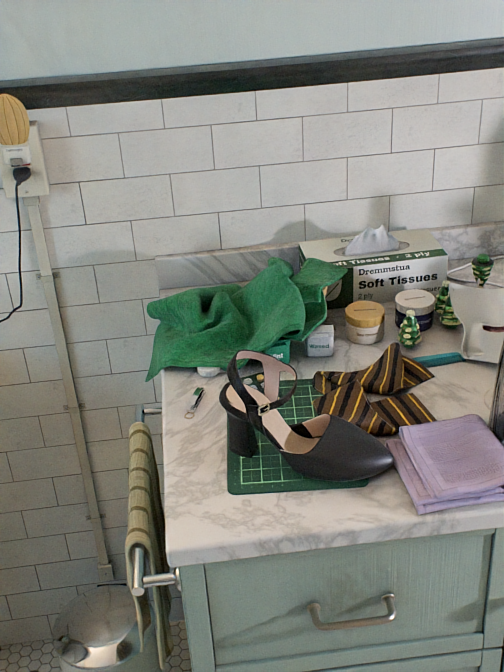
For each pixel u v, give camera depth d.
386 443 1.097
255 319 1.340
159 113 1.382
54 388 1.621
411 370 1.249
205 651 1.100
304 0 1.333
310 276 1.355
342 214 1.508
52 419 1.655
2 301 1.517
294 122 1.415
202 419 1.182
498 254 1.562
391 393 1.196
